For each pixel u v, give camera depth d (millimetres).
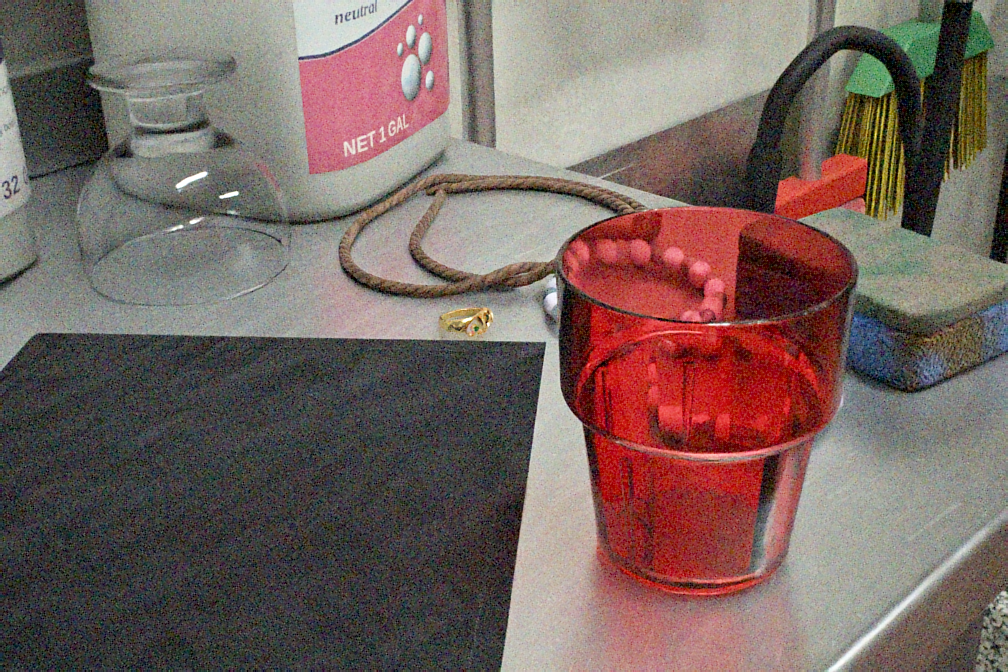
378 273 597
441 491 434
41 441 470
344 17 614
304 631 372
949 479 433
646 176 1188
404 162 685
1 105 577
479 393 492
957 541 403
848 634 366
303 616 378
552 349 525
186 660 363
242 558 404
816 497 426
